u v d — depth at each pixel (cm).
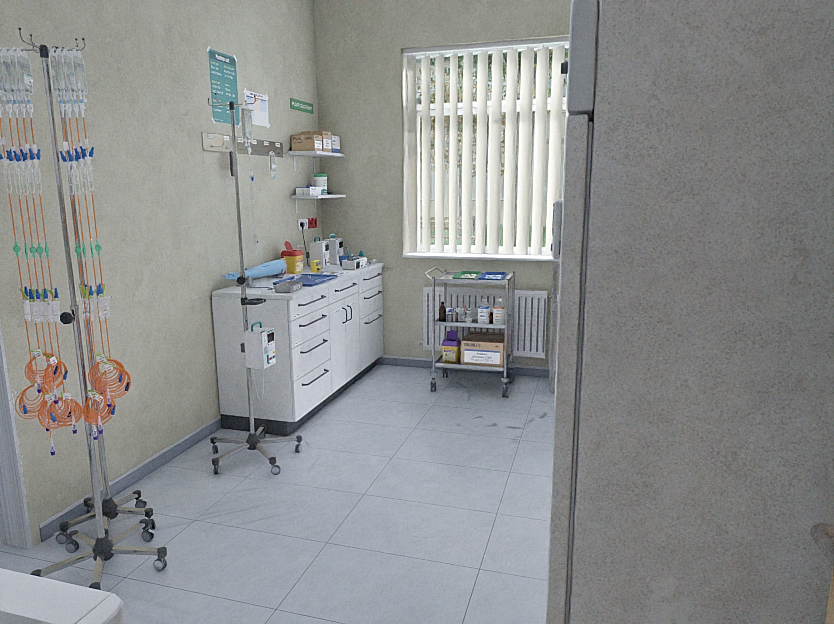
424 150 499.6
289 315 366.9
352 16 488.1
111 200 299.8
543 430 389.9
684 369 116.2
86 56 281.1
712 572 122.0
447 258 500.5
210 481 325.6
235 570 249.3
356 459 350.5
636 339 117.7
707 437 117.3
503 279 456.1
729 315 112.1
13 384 253.8
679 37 105.9
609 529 126.5
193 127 357.2
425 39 475.2
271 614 223.4
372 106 497.4
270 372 378.3
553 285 175.8
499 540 268.9
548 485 318.0
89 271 289.0
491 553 259.4
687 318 114.3
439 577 243.7
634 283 115.8
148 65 319.5
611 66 109.9
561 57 453.1
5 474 260.5
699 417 117.1
